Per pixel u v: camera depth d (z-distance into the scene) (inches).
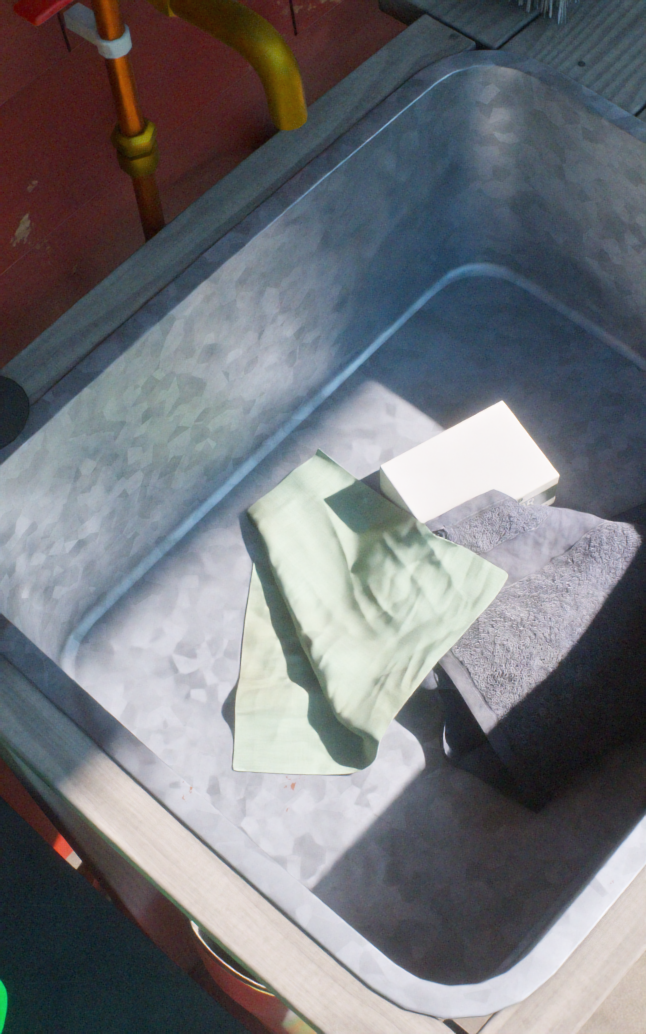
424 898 35.28
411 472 38.92
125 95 31.61
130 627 39.00
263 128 40.87
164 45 35.13
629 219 38.27
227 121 39.45
